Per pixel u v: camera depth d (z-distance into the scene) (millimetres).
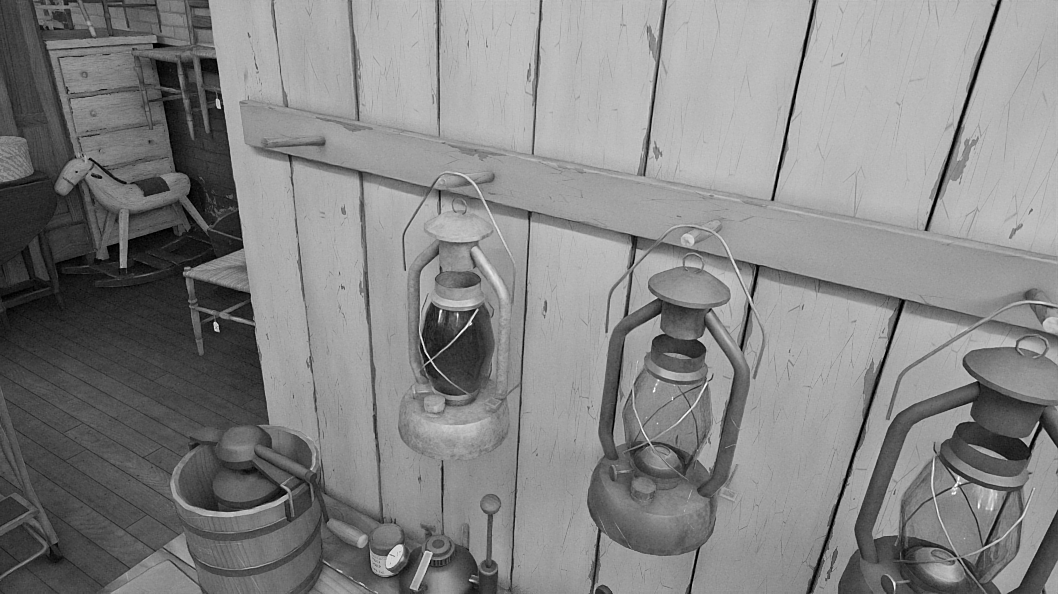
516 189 873
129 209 3867
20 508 2028
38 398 2934
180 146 4561
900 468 769
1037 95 590
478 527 1190
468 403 937
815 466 823
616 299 879
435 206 983
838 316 745
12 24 3491
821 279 719
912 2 613
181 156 4596
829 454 808
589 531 1053
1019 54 586
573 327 930
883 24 630
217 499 1071
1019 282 629
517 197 876
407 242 1036
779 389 811
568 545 1088
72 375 3103
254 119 1076
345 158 1006
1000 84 600
